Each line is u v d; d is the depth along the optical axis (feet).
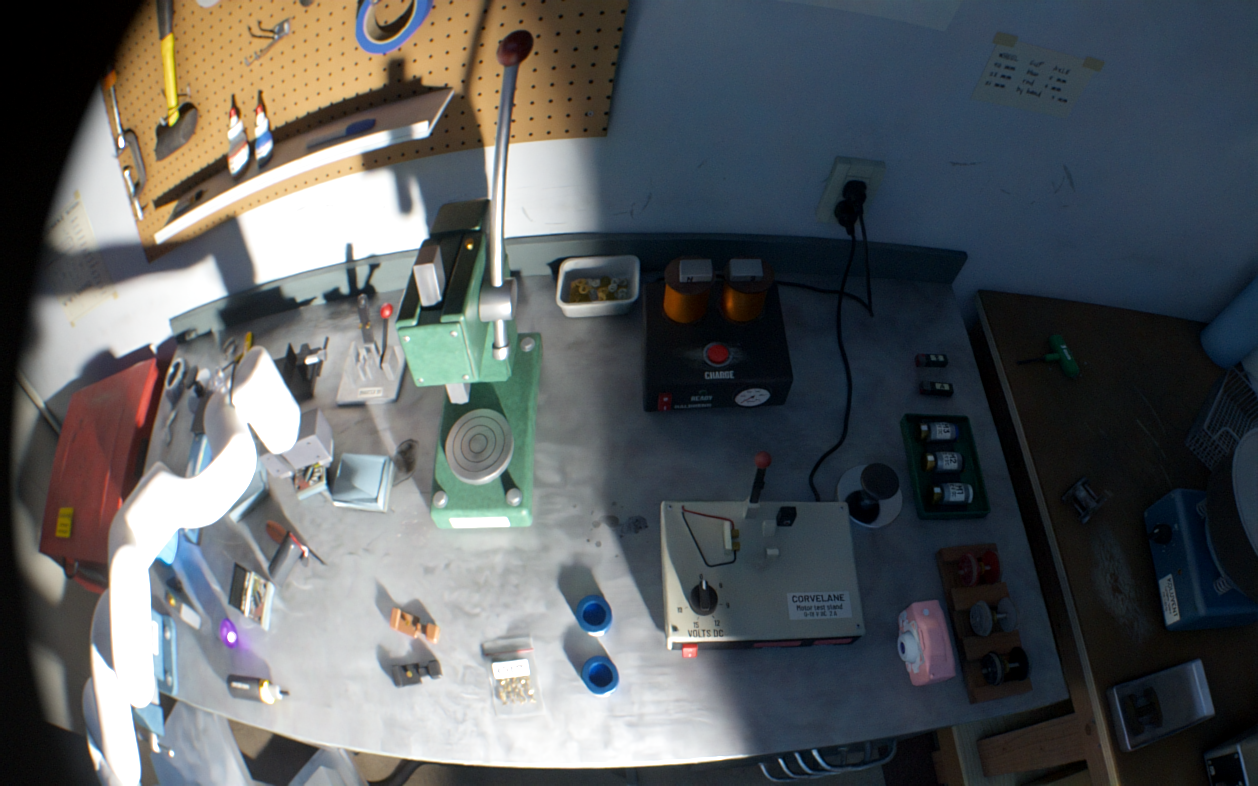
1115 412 3.713
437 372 1.601
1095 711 2.898
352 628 1.769
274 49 0.729
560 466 2.467
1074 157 3.023
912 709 2.560
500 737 1.905
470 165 2.100
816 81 2.360
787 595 2.399
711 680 2.336
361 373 2.117
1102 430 3.609
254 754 2.543
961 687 2.673
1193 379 4.152
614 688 2.135
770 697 2.389
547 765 1.943
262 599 1.480
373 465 1.994
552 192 2.450
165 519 0.745
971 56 2.376
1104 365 3.862
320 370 1.975
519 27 1.558
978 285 3.857
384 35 1.148
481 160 2.107
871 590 2.733
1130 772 2.741
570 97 1.974
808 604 2.413
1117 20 2.234
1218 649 3.234
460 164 2.066
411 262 2.338
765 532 2.463
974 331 4.037
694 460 2.706
